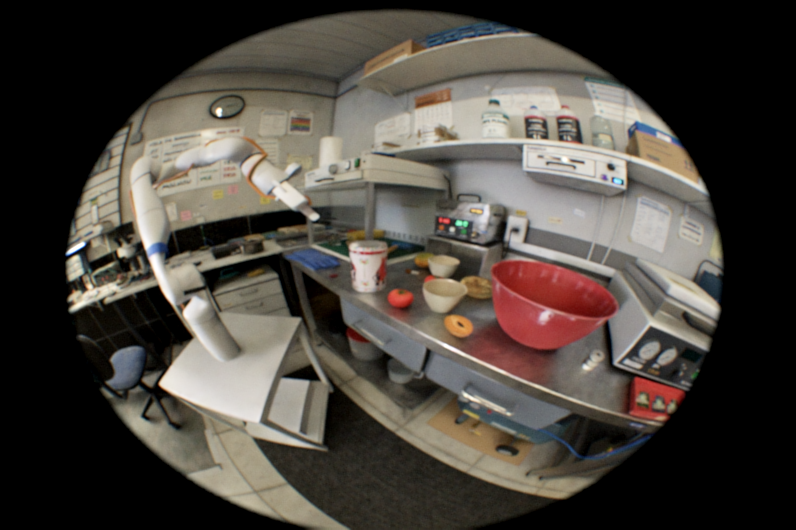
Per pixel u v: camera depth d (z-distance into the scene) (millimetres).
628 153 230
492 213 618
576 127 279
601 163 264
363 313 538
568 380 225
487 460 458
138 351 404
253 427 493
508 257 776
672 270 257
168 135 416
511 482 271
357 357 990
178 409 441
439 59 343
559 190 543
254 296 978
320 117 1151
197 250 1009
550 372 255
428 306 491
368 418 769
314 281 1868
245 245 861
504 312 320
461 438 626
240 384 332
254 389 330
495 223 670
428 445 602
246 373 372
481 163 714
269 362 428
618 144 260
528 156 404
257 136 934
